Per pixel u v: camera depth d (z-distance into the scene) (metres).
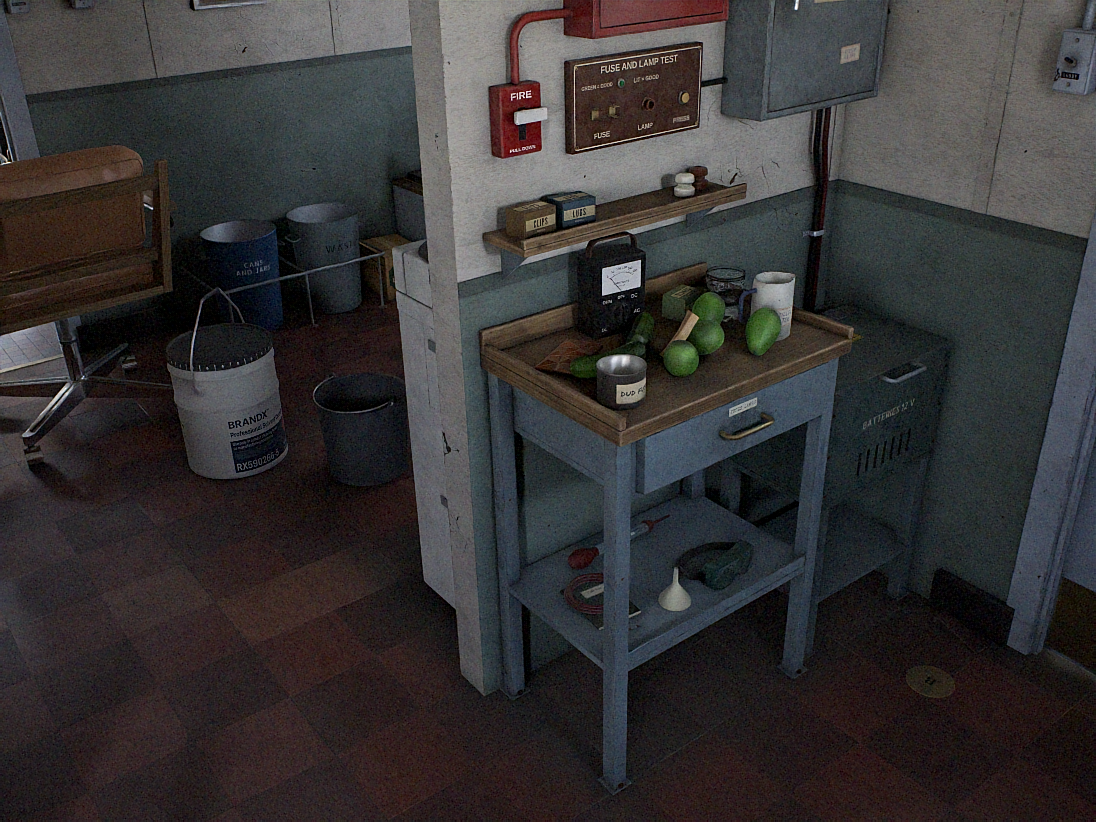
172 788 2.197
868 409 2.273
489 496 2.199
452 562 2.340
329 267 4.379
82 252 3.256
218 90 4.227
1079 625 2.411
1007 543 2.454
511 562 2.247
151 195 3.409
